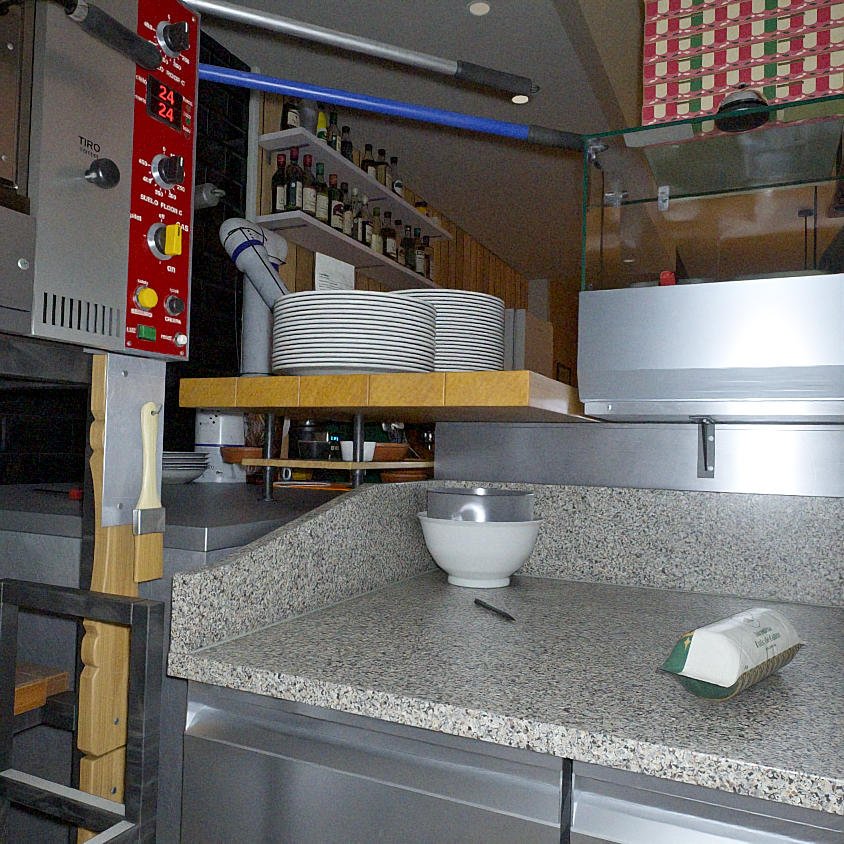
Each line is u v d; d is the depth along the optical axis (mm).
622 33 2807
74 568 1140
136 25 941
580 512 1531
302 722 913
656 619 1188
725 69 1310
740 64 1299
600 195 1433
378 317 1248
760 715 757
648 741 680
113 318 911
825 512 1338
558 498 1552
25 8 821
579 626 1126
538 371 4115
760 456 1424
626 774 715
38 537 1179
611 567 1499
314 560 1183
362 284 3516
